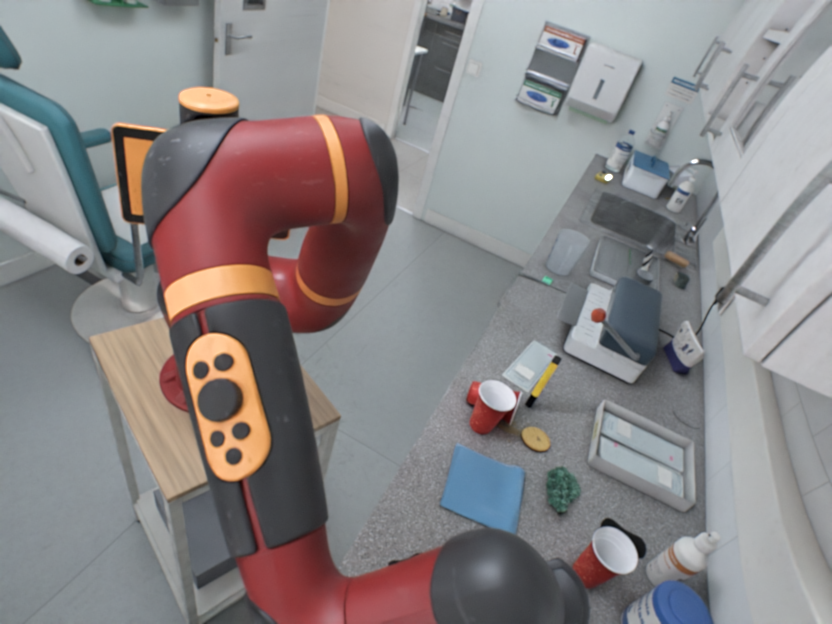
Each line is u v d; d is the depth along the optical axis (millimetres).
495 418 1008
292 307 783
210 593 1353
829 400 852
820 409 861
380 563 799
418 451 983
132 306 2195
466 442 1030
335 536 1719
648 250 2004
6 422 1729
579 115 2866
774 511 771
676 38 2479
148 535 1443
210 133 404
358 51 4505
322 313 777
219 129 409
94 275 2392
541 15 2690
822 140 584
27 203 1714
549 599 313
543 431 1096
